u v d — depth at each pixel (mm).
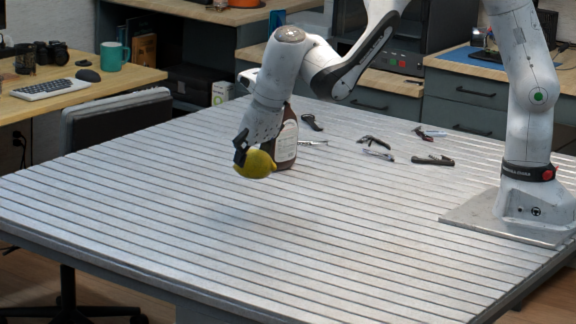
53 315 4011
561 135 4796
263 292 2617
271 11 4936
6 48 4623
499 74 4522
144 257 2712
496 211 3188
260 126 2966
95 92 4317
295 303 2584
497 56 4631
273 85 2913
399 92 4690
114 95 5445
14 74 4411
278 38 2879
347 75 2917
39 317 4021
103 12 5284
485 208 3239
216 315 2604
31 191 2995
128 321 4263
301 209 3125
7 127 4890
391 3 2962
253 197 3176
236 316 2583
